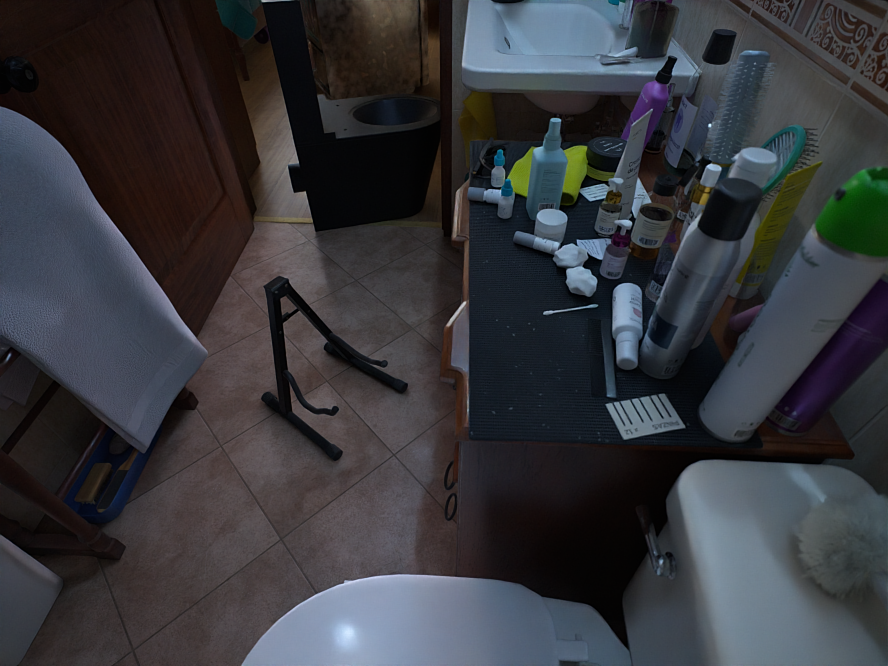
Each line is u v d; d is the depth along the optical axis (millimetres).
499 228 771
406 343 1580
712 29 884
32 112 961
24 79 871
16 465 852
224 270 1758
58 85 1024
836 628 382
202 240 1604
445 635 640
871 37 525
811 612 390
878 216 319
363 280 1797
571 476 605
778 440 512
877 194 317
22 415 1115
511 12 1286
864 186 323
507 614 659
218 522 1173
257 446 1317
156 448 1312
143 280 1112
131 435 1122
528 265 706
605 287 673
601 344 600
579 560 802
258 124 2726
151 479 1250
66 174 913
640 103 876
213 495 1220
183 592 1066
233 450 1308
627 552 767
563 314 636
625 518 681
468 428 523
